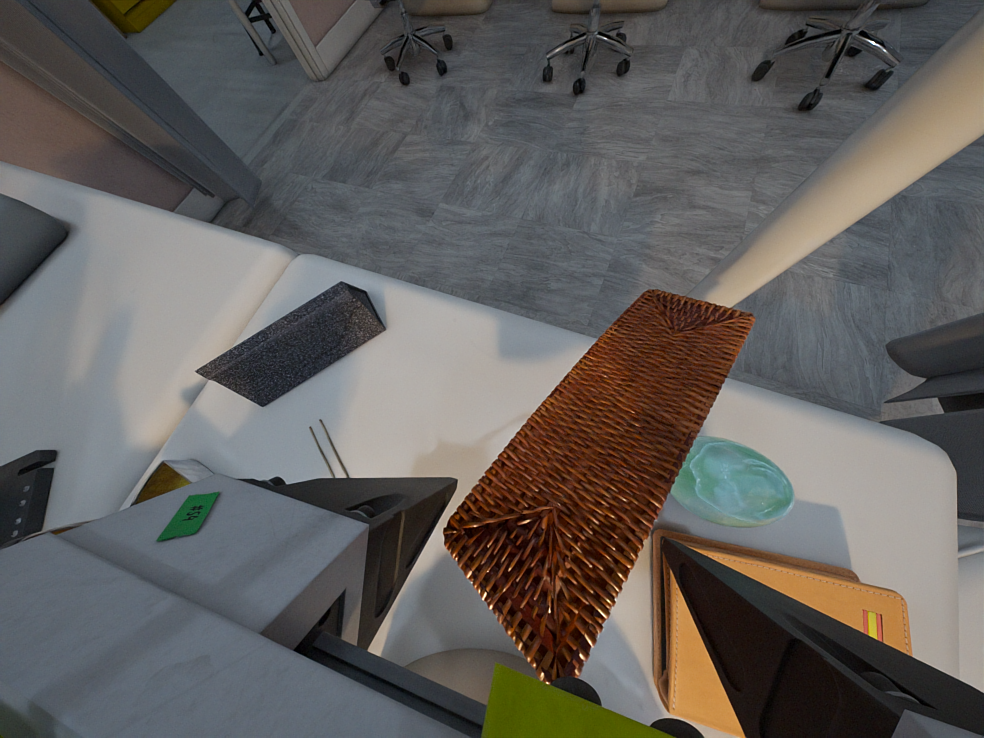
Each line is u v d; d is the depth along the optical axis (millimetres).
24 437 304
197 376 306
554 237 1023
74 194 458
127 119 885
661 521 186
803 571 149
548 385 228
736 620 62
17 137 901
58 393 317
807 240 115
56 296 377
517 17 1535
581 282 946
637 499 89
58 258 405
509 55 1433
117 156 1086
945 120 74
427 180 1232
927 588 156
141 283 356
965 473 425
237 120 1673
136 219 405
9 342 361
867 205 97
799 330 785
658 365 122
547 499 94
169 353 309
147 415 288
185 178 1111
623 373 124
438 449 226
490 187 1156
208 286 333
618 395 117
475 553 87
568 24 1436
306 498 59
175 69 2062
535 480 99
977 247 778
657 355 127
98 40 751
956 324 497
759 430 194
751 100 1078
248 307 328
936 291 760
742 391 206
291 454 246
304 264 319
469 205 1143
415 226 1155
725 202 954
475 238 1082
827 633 53
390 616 194
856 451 181
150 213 406
